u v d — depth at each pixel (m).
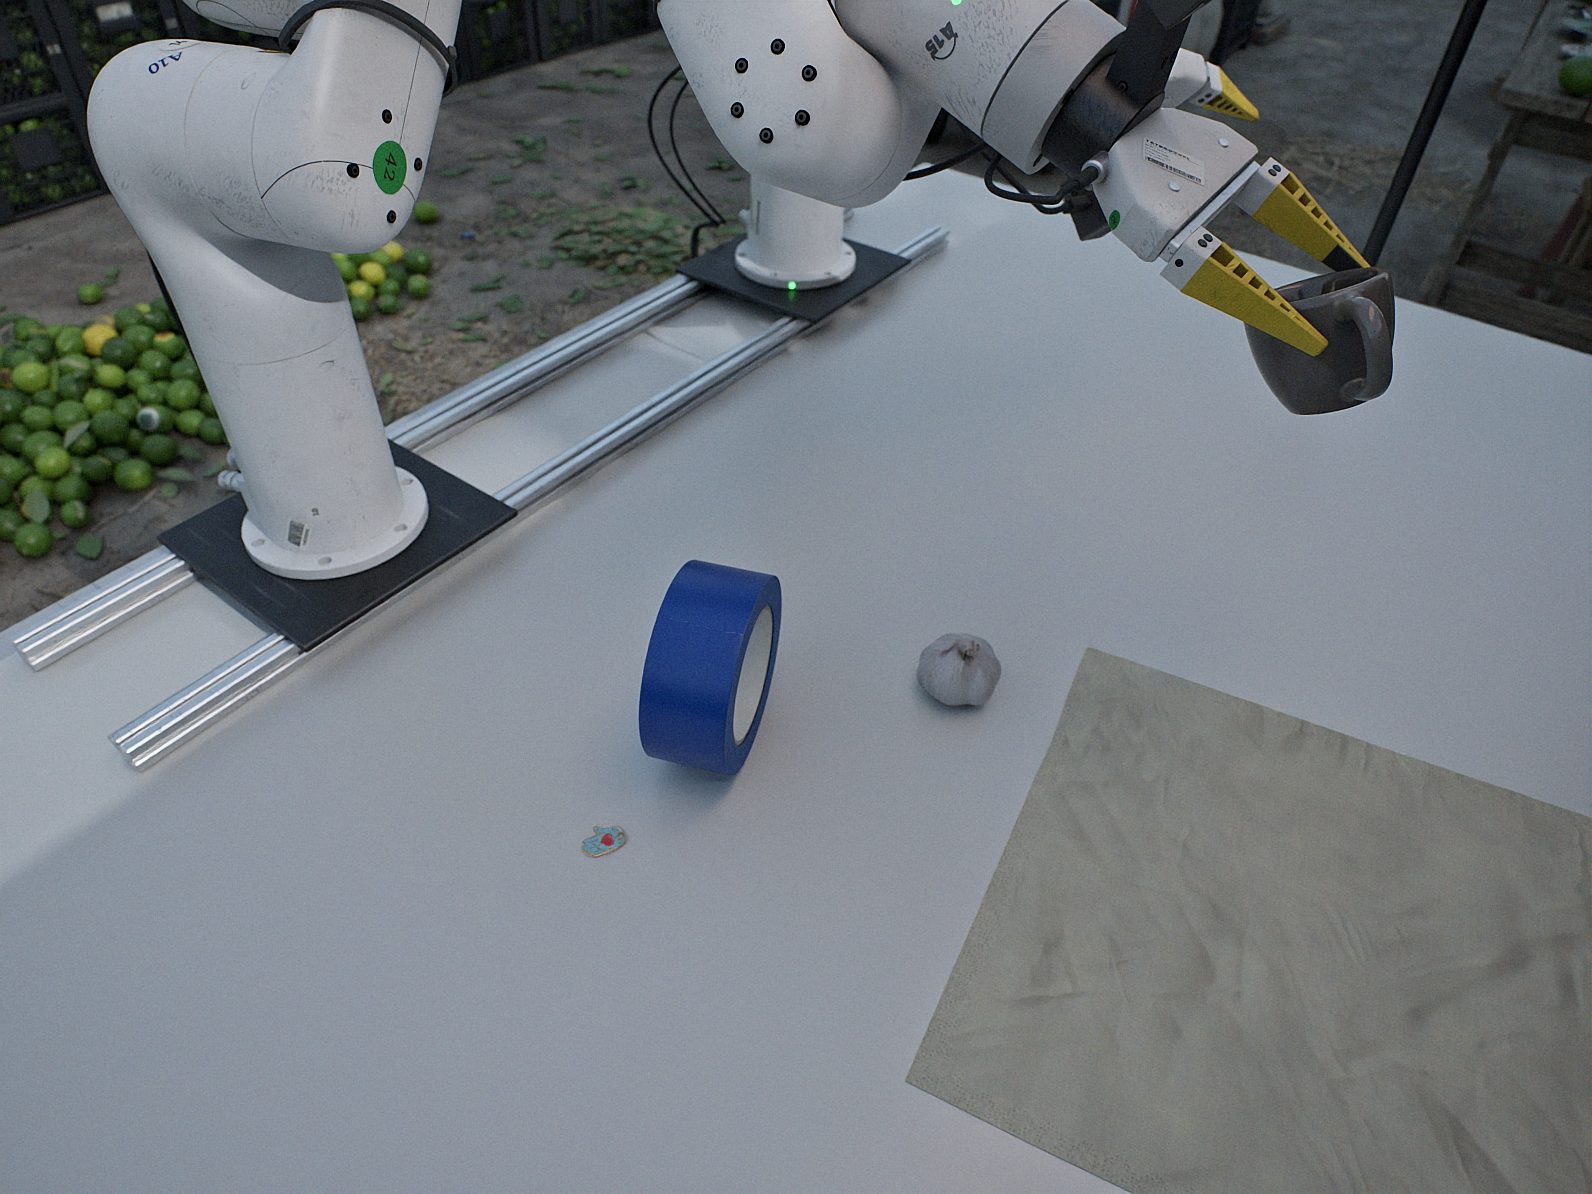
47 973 0.487
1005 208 1.249
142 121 0.486
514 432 0.849
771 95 0.441
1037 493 0.807
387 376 2.304
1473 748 0.622
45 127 2.859
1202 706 0.641
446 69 0.535
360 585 0.664
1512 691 0.660
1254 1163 0.440
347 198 0.488
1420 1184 0.434
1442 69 0.931
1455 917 0.533
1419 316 1.069
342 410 0.621
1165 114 0.467
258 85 0.471
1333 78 4.485
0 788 0.566
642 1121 0.447
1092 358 0.973
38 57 2.776
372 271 2.554
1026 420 0.887
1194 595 0.722
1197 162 0.454
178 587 0.691
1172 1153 0.442
